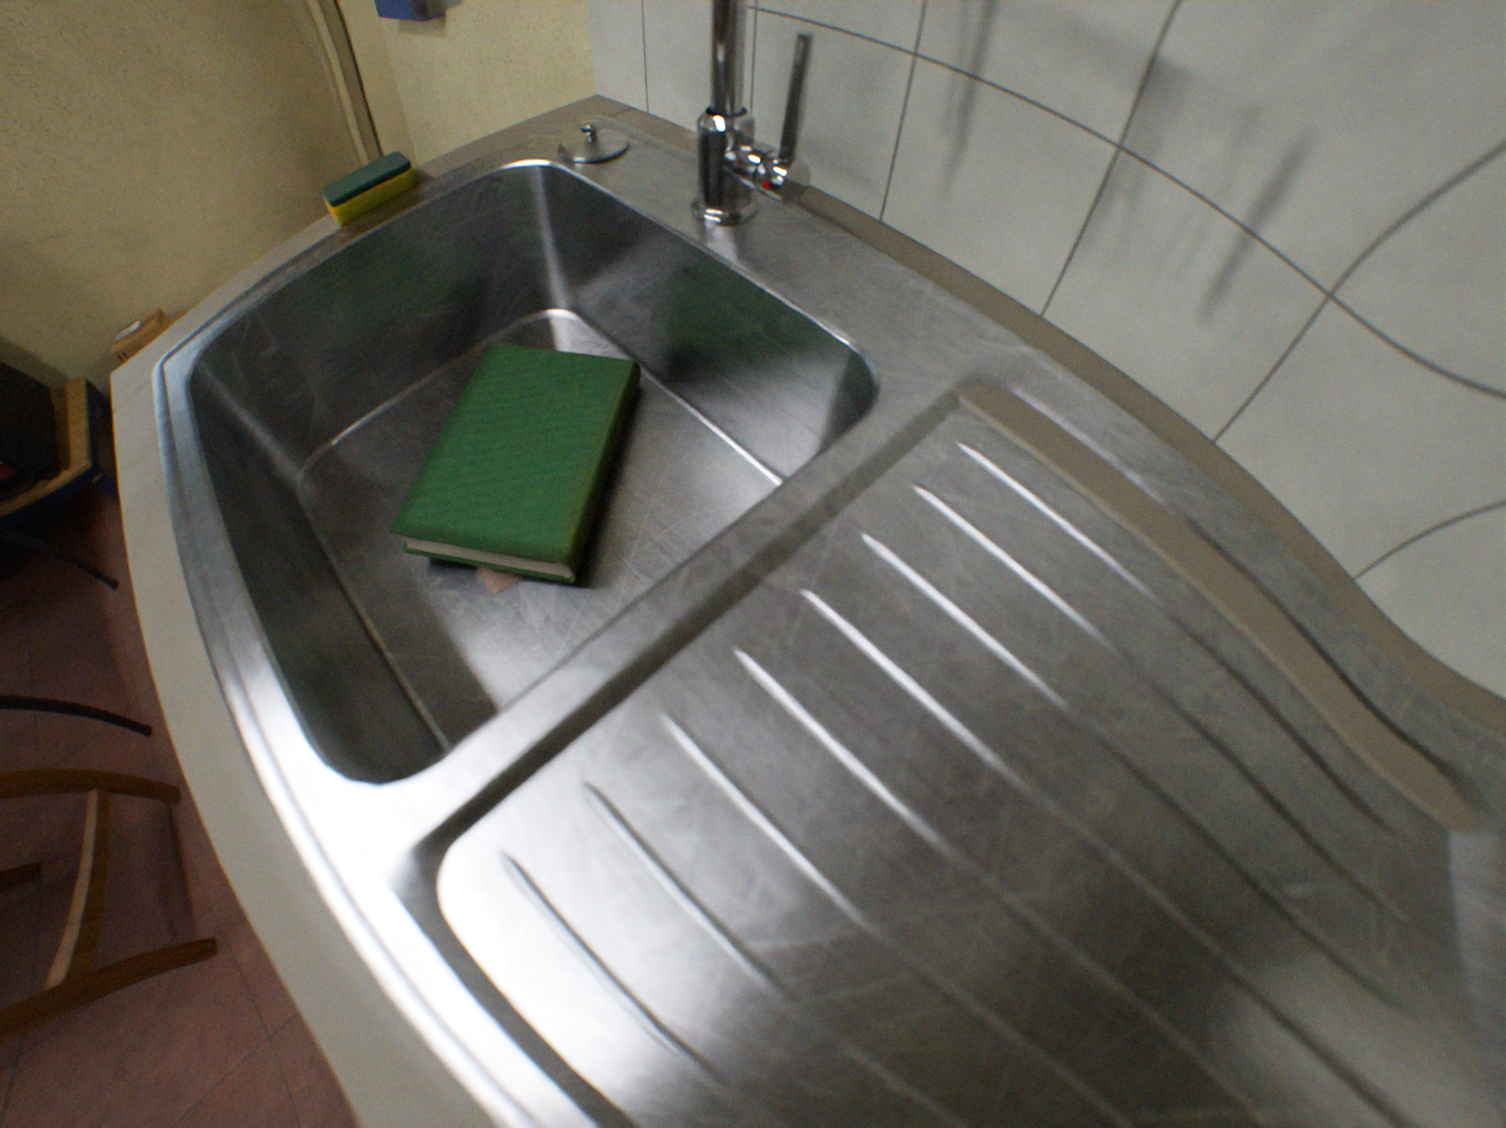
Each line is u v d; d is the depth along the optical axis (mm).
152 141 1209
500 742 239
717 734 252
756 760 247
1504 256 175
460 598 455
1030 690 265
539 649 438
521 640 440
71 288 1266
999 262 393
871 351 364
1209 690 264
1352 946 192
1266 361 283
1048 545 305
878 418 336
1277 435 302
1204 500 318
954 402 351
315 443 517
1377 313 209
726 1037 190
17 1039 737
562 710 248
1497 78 160
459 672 425
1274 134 200
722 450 537
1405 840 214
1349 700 253
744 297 417
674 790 239
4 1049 733
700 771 244
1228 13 185
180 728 226
